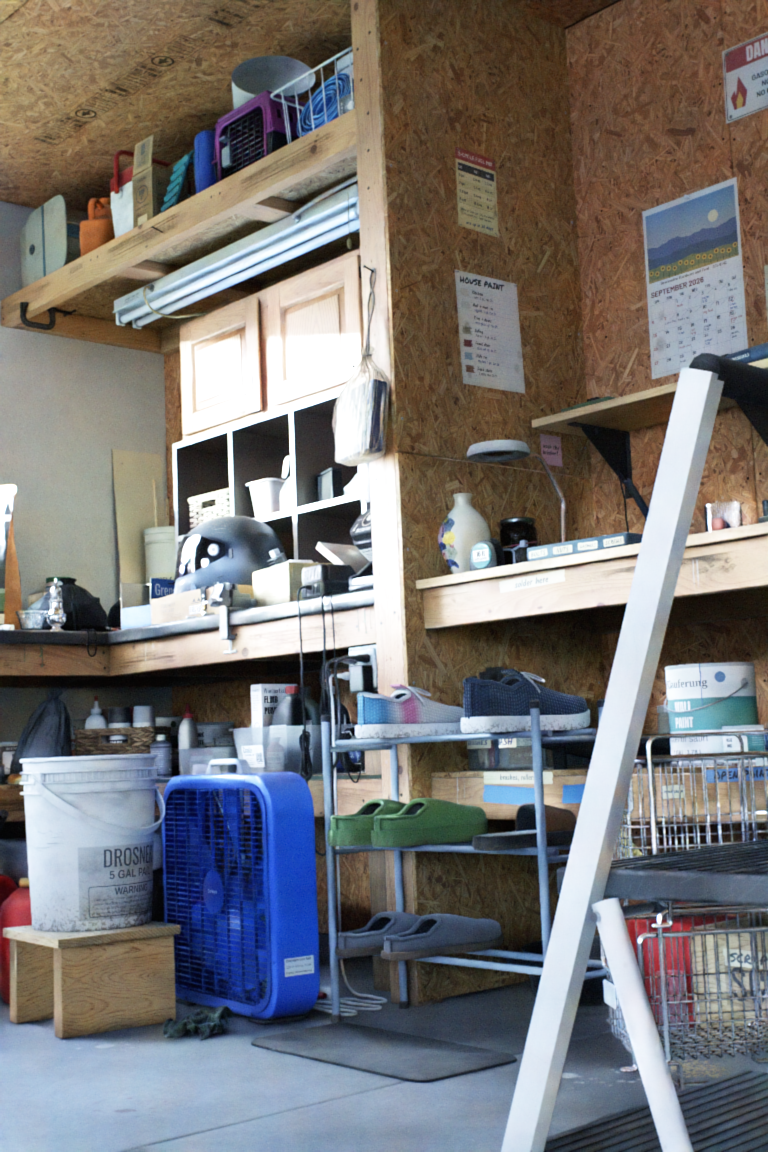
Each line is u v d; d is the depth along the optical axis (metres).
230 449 4.370
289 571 3.703
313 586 3.583
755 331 3.383
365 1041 2.754
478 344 3.502
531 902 3.401
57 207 4.639
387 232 3.350
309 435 4.182
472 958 3.255
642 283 3.640
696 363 1.063
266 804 3.034
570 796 2.929
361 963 3.829
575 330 3.757
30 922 3.418
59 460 4.937
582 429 3.542
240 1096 2.396
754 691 2.795
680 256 3.553
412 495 3.300
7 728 4.694
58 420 4.952
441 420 3.391
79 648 4.207
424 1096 2.344
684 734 2.276
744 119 3.435
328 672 3.474
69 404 4.988
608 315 3.717
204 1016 2.959
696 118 3.540
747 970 2.651
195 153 4.075
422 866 3.188
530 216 3.691
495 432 3.509
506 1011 3.057
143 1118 2.276
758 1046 2.241
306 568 3.625
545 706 2.754
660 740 2.873
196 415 4.515
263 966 3.118
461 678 3.335
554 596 2.988
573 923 1.103
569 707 2.783
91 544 4.981
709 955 2.711
